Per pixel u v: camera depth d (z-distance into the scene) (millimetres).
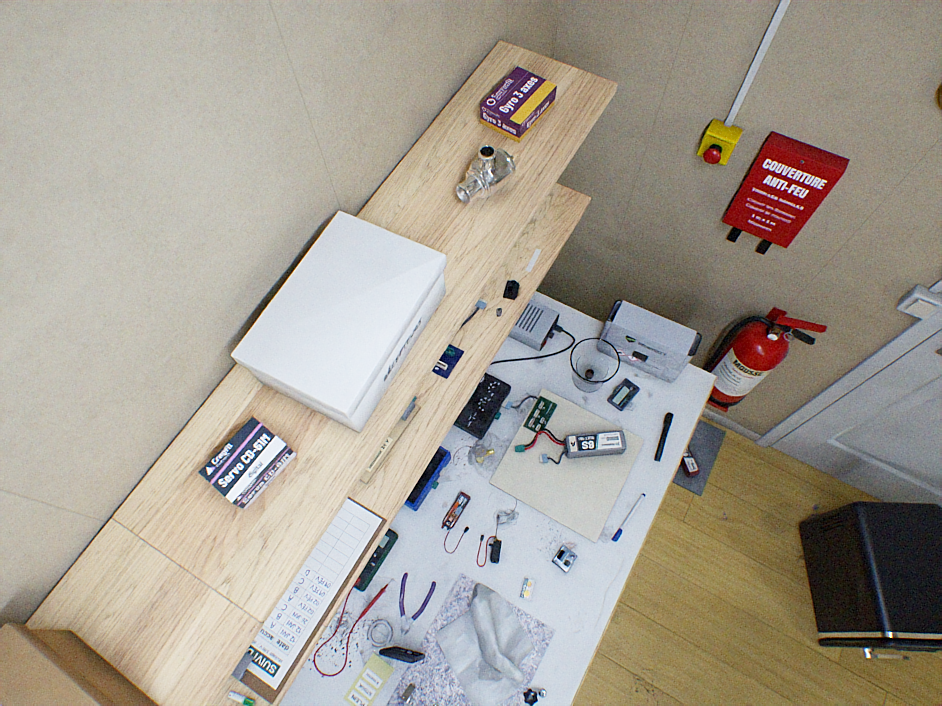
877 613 1762
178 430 797
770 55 1165
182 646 672
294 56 673
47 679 569
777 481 2350
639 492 1500
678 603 2169
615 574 1418
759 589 2182
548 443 1550
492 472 1530
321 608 961
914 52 1035
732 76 1239
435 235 908
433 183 952
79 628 682
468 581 1416
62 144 487
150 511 738
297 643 939
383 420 782
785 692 2041
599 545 1447
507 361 1659
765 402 2162
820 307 1642
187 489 749
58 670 572
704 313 1926
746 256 1630
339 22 713
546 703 1307
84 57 471
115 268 589
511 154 975
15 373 544
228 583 700
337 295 758
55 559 700
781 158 1287
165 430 773
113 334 625
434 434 1086
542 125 1001
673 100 1356
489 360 1148
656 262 1845
